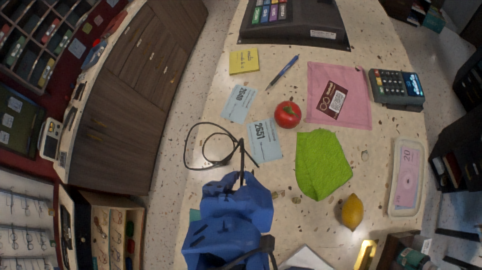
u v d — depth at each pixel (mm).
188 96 1663
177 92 1722
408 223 212
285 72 421
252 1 502
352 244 254
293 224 311
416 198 221
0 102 255
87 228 726
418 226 194
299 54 420
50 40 491
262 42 465
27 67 418
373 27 390
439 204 627
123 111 1075
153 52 1253
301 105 385
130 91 1112
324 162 328
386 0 1099
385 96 292
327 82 382
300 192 329
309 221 304
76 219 656
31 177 485
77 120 707
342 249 258
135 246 1228
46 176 638
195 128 1529
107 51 830
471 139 285
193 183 396
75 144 708
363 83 354
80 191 920
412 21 1100
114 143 1017
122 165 1092
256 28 440
